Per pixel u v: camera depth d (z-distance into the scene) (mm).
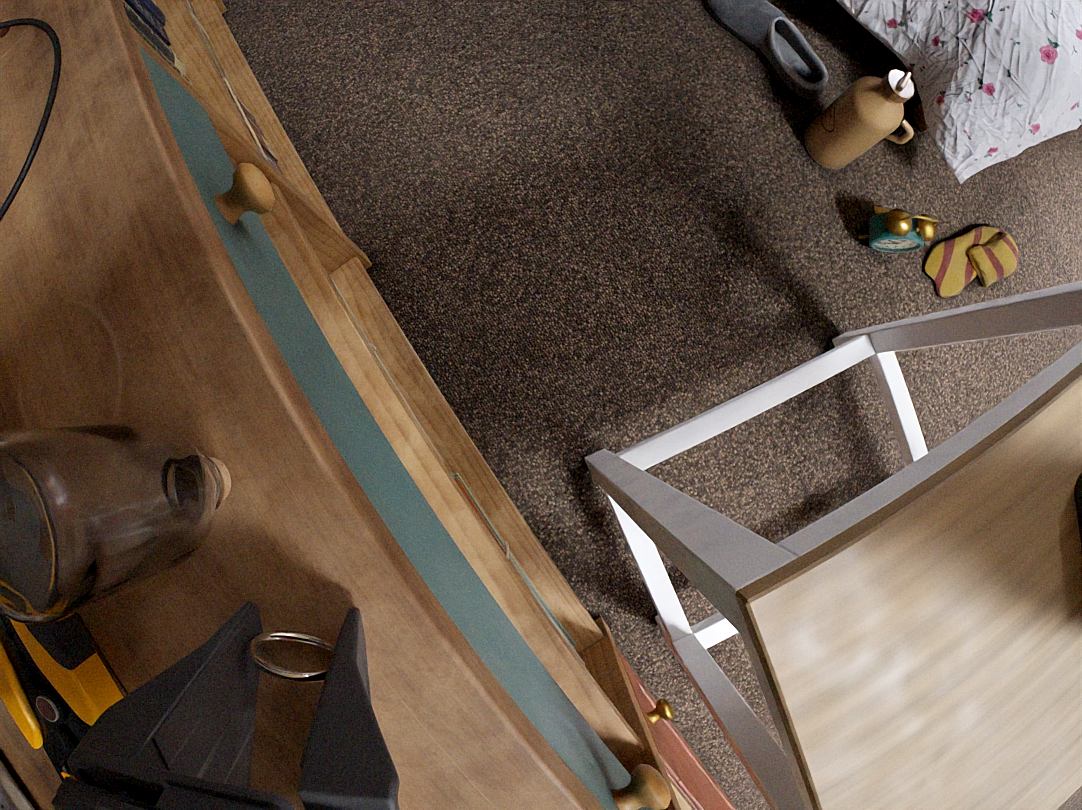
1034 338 951
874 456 929
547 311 912
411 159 908
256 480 184
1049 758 237
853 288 934
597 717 509
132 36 201
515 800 185
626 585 908
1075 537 239
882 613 233
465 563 340
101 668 174
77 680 158
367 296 817
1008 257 896
